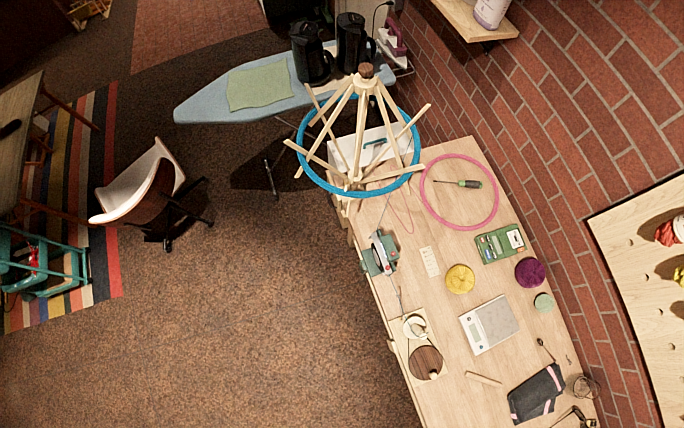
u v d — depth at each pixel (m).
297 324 1.766
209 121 1.204
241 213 1.995
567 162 0.762
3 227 1.177
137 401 1.581
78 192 2.060
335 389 1.643
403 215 1.078
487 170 1.121
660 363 0.537
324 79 1.218
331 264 1.885
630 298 0.616
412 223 1.066
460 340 0.936
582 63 0.592
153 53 2.559
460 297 0.983
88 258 1.883
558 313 0.955
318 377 1.666
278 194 2.039
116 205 1.499
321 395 1.631
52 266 1.732
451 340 0.937
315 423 1.577
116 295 1.802
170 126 2.243
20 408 1.489
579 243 0.802
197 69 2.451
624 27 0.449
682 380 0.478
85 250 1.844
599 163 0.652
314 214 1.992
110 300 1.790
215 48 2.540
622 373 0.701
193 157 2.142
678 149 0.434
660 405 0.536
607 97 0.563
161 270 1.865
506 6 0.648
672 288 0.489
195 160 2.133
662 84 0.422
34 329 1.694
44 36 2.664
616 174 0.610
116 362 1.656
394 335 0.929
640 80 0.466
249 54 2.495
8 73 2.670
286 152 2.145
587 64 0.579
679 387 0.481
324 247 1.920
